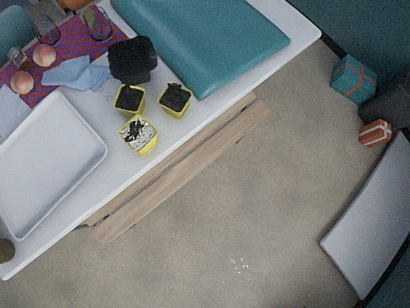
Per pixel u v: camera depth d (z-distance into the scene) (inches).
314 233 48.29
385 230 44.09
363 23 45.03
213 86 24.57
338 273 45.27
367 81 49.11
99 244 50.08
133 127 20.36
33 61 28.74
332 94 56.82
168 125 25.44
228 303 45.58
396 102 40.40
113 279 47.98
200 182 52.67
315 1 53.57
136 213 36.28
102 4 30.80
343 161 52.10
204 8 28.81
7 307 46.07
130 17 28.46
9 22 30.02
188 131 25.18
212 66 25.35
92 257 49.36
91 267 48.78
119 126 25.66
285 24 28.62
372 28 43.56
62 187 24.13
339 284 44.51
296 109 56.06
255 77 26.53
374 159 51.67
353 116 54.98
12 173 24.77
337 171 51.57
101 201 23.90
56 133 25.71
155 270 48.25
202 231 49.99
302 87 57.59
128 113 24.09
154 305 46.20
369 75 49.56
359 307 40.62
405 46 37.91
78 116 25.51
